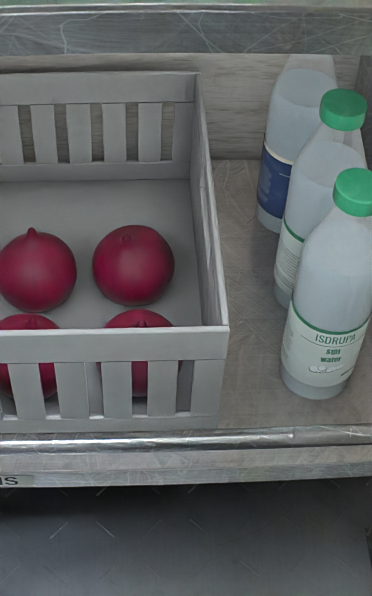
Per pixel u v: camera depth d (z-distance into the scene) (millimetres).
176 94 840
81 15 400
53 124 860
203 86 933
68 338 634
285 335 743
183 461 728
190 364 781
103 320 808
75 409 705
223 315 645
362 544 852
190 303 823
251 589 821
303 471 740
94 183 918
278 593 819
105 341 639
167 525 860
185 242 870
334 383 748
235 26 409
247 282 849
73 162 899
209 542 850
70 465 722
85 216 888
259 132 985
